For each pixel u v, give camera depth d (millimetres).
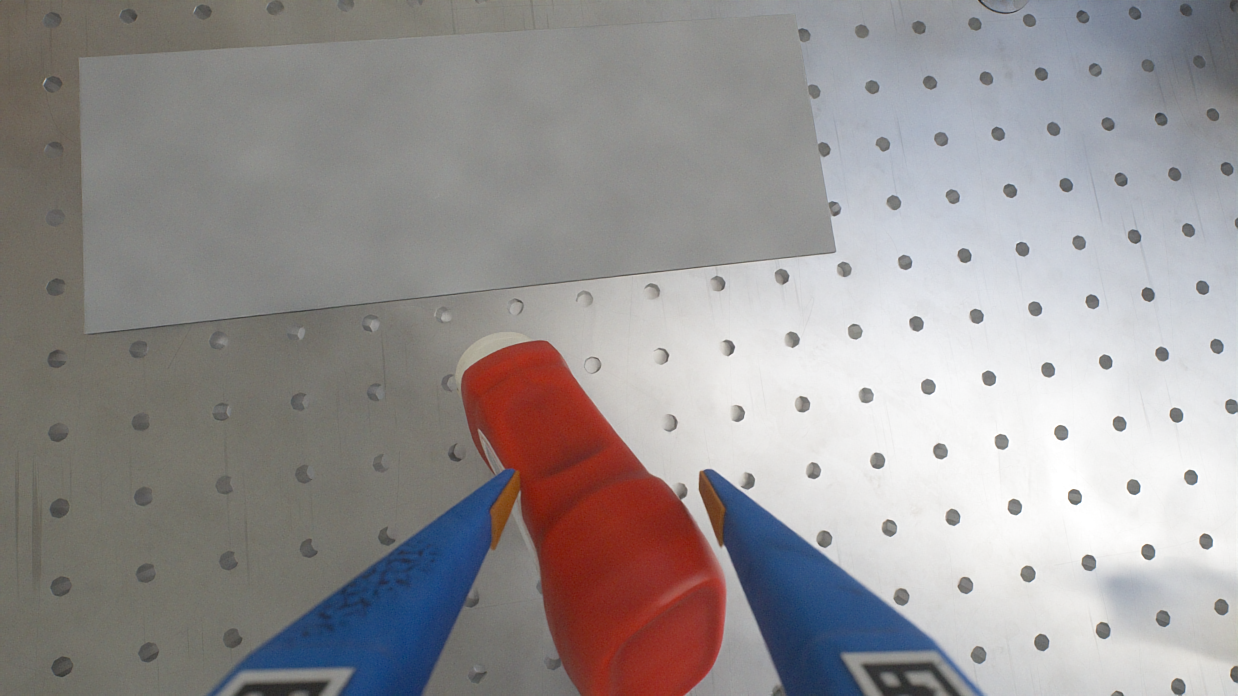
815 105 366
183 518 302
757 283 348
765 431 337
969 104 377
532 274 331
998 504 345
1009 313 361
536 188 338
